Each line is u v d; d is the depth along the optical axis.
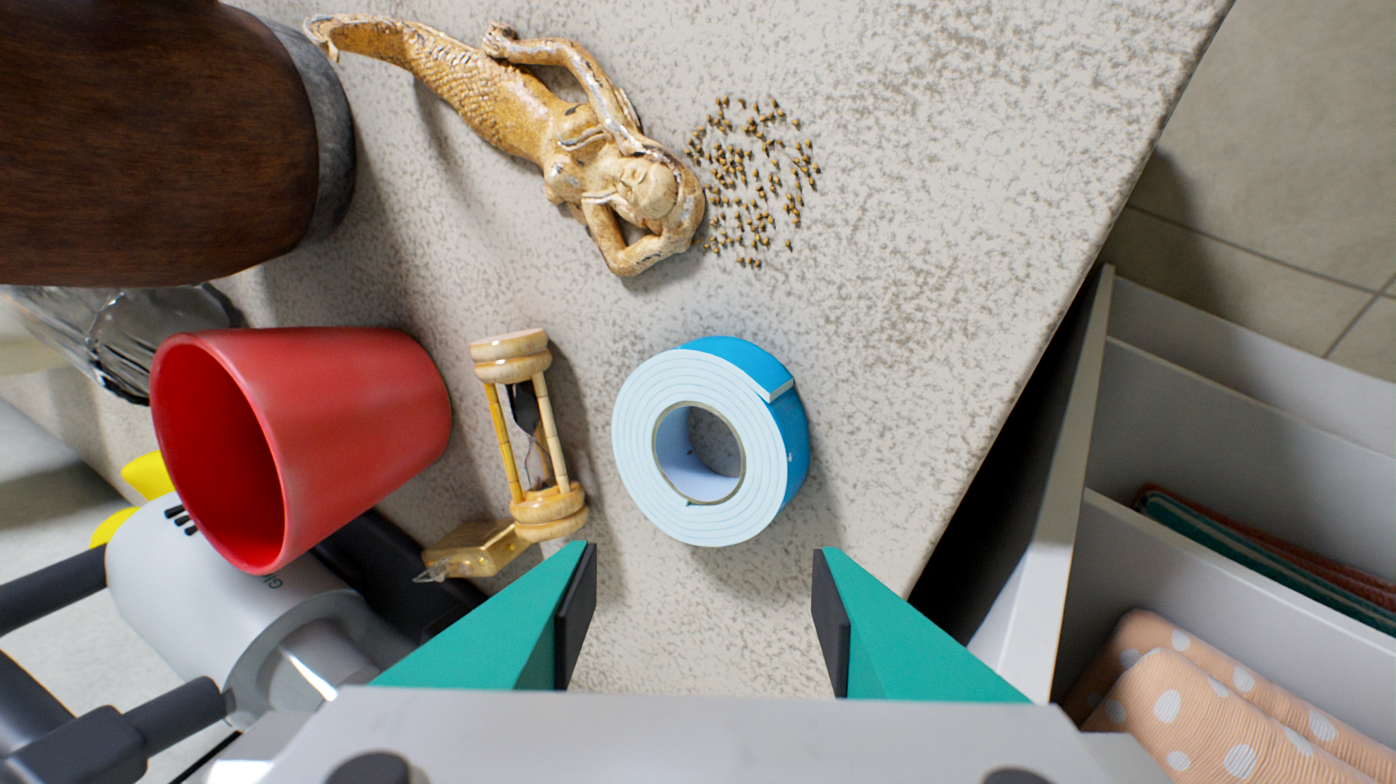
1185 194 0.926
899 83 0.223
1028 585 0.248
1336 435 0.552
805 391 0.267
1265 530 0.585
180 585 0.379
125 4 0.272
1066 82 0.201
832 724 0.062
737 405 0.255
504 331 0.336
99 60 0.262
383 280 0.369
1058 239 0.213
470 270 0.336
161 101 0.271
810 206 0.247
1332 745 0.282
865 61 0.226
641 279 0.290
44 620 0.526
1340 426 0.826
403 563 0.407
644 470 0.285
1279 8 0.838
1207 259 0.932
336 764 0.055
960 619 0.373
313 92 0.327
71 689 0.491
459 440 0.373
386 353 0.343
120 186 0.268
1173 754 0.280
